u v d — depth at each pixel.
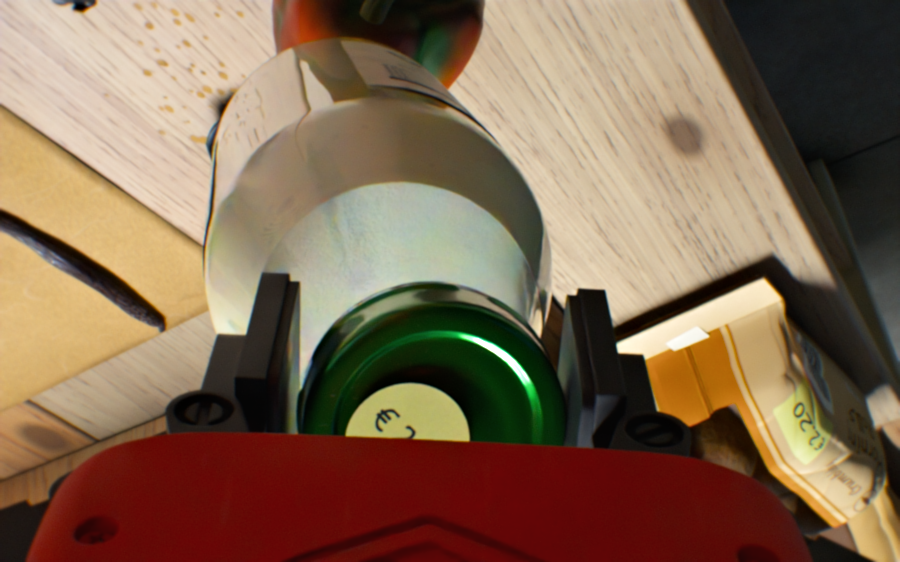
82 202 0.649
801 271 0.780
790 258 0.768
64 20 0.559
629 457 0.193
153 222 0.668
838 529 0.982
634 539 0.177
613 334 0.247
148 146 0.625
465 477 0.186
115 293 0.698
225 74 0.594
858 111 1.967
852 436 0.822
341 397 0.243
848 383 0.853
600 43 0.610
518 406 0.249
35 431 0.809
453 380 0.246
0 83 0.582
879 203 2.156
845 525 0.980
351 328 0.244
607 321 0.251
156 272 0.700
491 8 0.585
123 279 0.701
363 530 0.174
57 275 0.691
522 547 0.173
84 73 0.584
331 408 0.243
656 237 0.735
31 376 0.761
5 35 0.561
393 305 0.244
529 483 0.185
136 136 0.619
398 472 0.186
